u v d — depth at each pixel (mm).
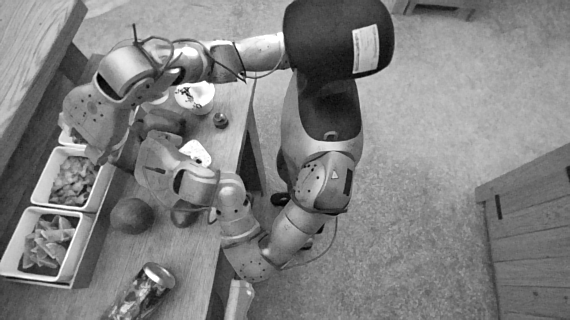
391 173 1654
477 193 1590
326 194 450
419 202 1591
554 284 1056
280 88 1867
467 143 1732
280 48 540
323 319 1371
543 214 1136
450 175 1653
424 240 1514
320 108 472
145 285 521
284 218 482
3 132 542
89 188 602
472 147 1722
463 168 1671
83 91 386
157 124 651
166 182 476
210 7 2132
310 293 1412
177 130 667
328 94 434
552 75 1931
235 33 2039
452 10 2142
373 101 1837
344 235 1519
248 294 761
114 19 2076
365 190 1614
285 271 1449
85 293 582
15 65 598
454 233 1530
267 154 1690
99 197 604
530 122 1792
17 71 593
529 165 1256
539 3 2187
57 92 718
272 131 1748
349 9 321
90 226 588
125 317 505
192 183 446
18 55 608
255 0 2165
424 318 1377
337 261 1470
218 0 2160
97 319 565
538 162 1211
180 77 453
